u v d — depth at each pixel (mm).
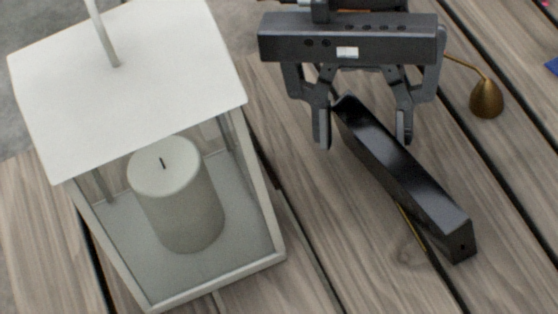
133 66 546
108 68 544
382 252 704
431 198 659
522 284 665
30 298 733
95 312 714
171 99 548
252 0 2004
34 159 827
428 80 682
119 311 712
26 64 553
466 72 801
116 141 545
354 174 754
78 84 542
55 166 540
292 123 799
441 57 673
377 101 798
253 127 804
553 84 776
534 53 802
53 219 780
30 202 796
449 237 644
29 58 556
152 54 547
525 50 806
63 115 541
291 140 787
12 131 1889
